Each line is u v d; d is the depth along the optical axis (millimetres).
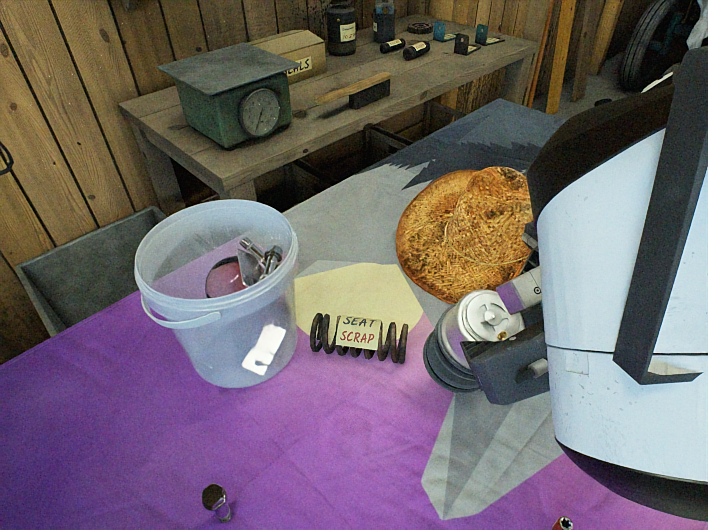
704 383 161
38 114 1311
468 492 540
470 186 810
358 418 615
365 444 588
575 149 190
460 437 592
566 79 3691
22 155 1333
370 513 526
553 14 3045
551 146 204
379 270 829
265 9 1634
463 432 597
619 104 181
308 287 801
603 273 182
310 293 790
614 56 4159
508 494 537
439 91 1499
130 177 1596
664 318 168
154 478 560
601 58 3706
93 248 1457
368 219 944
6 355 1593
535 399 630
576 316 193
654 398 168
